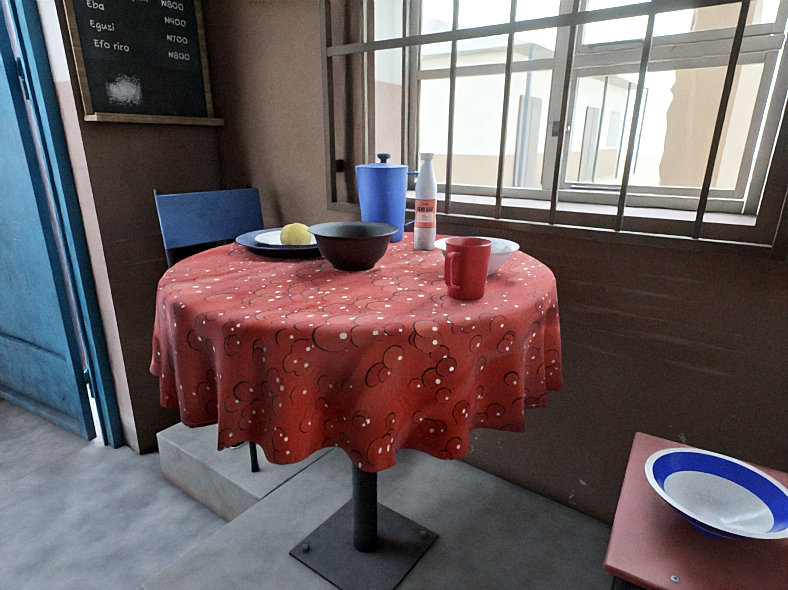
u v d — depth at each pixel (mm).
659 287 1157
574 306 1287
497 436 1535
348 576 1202
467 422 757
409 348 706
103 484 1816
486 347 764
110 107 1643
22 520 1651
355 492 1223
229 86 1862
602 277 1227
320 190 1719
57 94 1622
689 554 711
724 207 1194
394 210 1254
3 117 1758
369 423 703
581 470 1394
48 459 1958
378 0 1423
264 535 1334
